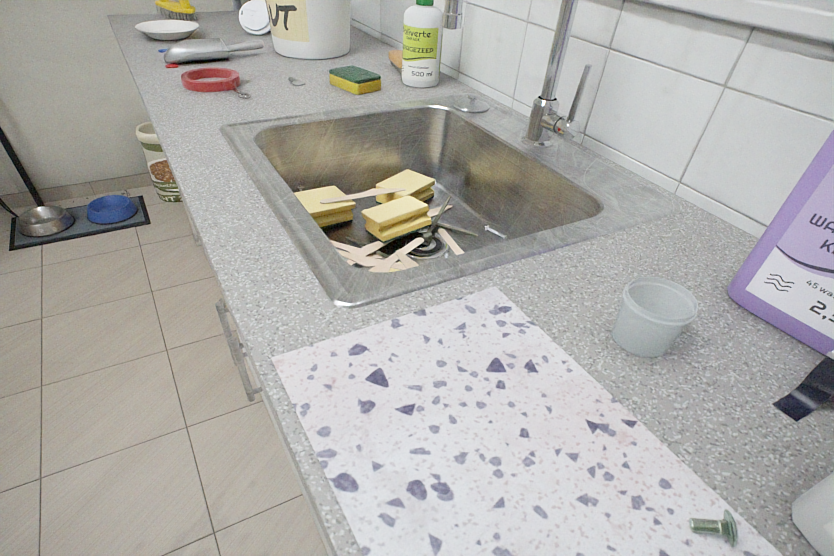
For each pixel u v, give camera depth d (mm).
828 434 405
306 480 351
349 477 352
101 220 2080
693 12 630
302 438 377
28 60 1884
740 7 581
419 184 960
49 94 1980
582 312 509
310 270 540
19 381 1448
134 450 1295
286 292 509
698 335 491
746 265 512
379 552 313
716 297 540
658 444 386
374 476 353
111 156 2231
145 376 1487
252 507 1194
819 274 452
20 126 2002
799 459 385
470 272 549
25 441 1299
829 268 444
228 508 1189
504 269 560
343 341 456
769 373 455
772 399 431
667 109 721
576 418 402
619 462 372
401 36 1304
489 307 504
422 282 528
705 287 553
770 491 362
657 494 353
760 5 564
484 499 344
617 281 553
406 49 1008
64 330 1616
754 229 666
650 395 427
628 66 754
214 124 842
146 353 1558
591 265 575
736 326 504
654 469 369
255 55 1183
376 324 476
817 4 545
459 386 422
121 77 2058
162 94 943
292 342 455
